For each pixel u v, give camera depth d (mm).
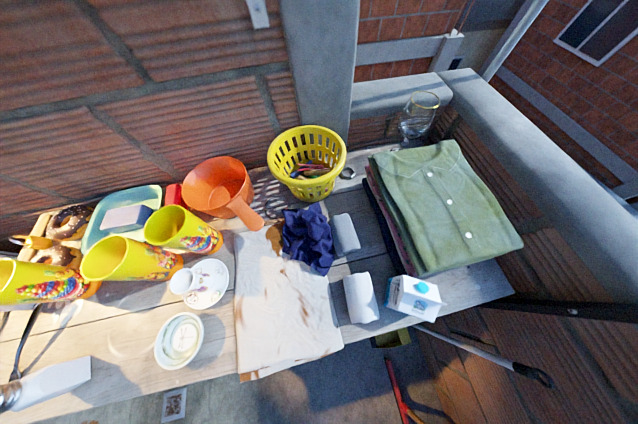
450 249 278
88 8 200
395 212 316
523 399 420
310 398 869
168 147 383
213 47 256
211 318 337
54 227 388
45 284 287
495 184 385
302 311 334
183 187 381
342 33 267
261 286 355
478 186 324
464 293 345
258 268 370
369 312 289
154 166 416
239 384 898
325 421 830
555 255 304
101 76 252
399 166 341
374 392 873
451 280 357
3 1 178
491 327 473
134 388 291
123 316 340
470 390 609
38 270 283
